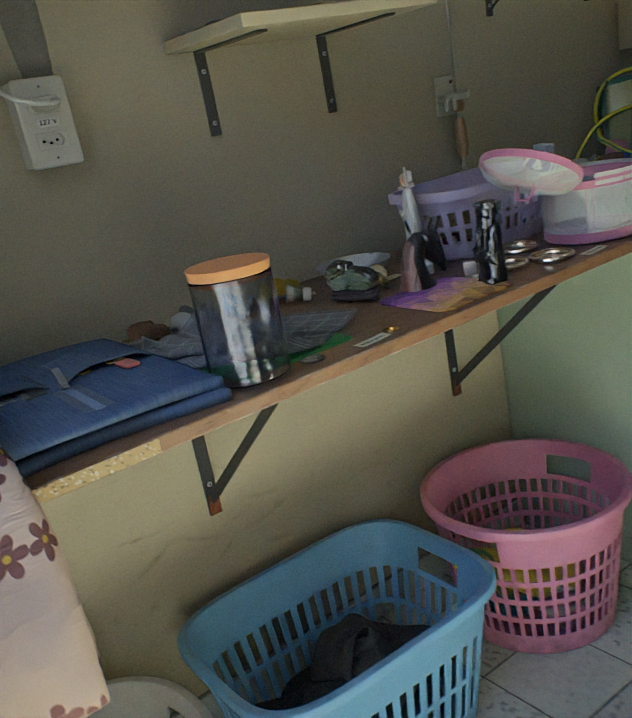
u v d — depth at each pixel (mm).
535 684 1485
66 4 1188
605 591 1534
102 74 1232
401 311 1163
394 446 1711
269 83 1406
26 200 1192
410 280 1247
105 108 1242
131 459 842
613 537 1503
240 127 1384
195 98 1327
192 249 1362
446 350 1764
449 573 1855
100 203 1257
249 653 1468
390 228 1617
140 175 1289
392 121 1581
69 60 1201
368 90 1536
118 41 1240
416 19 1581
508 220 1458
